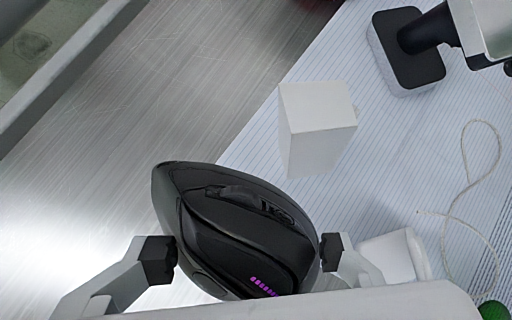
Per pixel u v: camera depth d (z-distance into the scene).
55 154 0.263
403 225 0.387
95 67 0.286
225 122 0.318
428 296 0.130
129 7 0.327
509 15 0.267
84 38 0.303
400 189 0.391
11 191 0.251
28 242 0.250
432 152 0.417
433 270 0.398
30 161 0.258
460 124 0.441
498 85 0.479
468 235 0.426
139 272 0.116
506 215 0.457
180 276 0.288
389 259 0.363
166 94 0.300
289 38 0.355
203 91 0.313
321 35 0.370
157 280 0.124
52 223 0.257
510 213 0.461
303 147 0.241
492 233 0.443
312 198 0.345
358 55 0.387
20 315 0.244
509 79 0.490
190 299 0.290
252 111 0.330
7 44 0.831
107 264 0.268
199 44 0.316
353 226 0.361
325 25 0.374
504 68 0.484
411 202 0.395
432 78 0.389
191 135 0.304
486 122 0.456
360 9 0.396
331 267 0.157
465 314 0.127
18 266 0.246
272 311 0.103
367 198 0.372
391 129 0.395
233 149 0.318
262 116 0.333
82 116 0.274
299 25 0.361
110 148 0.278
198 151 0.305
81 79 0.281
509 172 0.469
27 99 0.281
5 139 0.279
